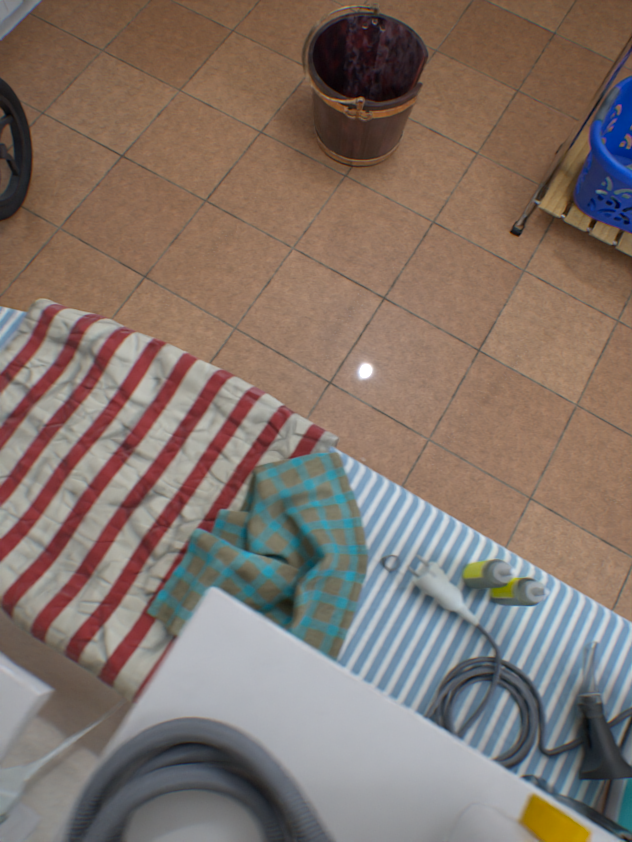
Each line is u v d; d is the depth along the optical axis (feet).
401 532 2.506
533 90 6.878
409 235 6.253
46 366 2.647
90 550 2.434
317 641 2.365
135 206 6.228
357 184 6.408
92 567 2.414
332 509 2.491
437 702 2.282
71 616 2.313
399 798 1.120
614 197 5.723
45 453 2.540
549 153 6.629
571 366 5.901
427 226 6.293
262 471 2.469
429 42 7.023
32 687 1.154
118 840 1.053
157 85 6.688
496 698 2.335
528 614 2.430
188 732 1.079
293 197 6.331
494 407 5.748
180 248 6.106
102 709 3.005
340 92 6.546
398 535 2.502
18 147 5.992
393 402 5.723
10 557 2.390
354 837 1.099
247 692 1.163
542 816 0.976
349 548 2.466
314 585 2.388
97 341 2.617
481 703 2.291
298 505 2.478
